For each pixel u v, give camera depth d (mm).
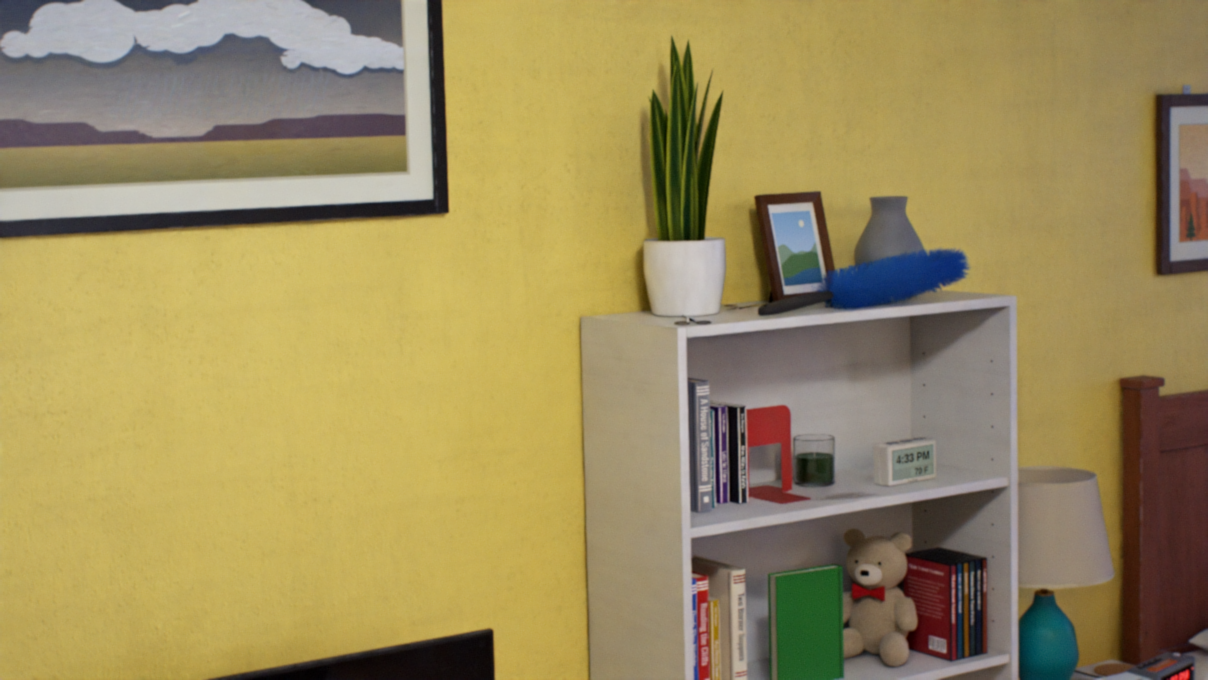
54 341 3240
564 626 3816
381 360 3565
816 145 4069
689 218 3730
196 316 3370
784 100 4017
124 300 3299
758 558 4023
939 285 3911
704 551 3948
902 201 4016
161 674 3379
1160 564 4648
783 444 3892
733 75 3944
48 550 3258
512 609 3750
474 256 3654
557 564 3798
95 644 3312
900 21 4168
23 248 3202
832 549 4127
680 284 3700
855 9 4101
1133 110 4566
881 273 3832
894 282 3828
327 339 3505
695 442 3705
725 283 3968
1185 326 4712
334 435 3525
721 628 3791
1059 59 4427
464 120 3623
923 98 4217
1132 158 4575
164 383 3347
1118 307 4583
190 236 3354
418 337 3603
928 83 4222
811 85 4052
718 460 3793
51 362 3239
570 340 3779
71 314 3252
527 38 3683
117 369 3301
